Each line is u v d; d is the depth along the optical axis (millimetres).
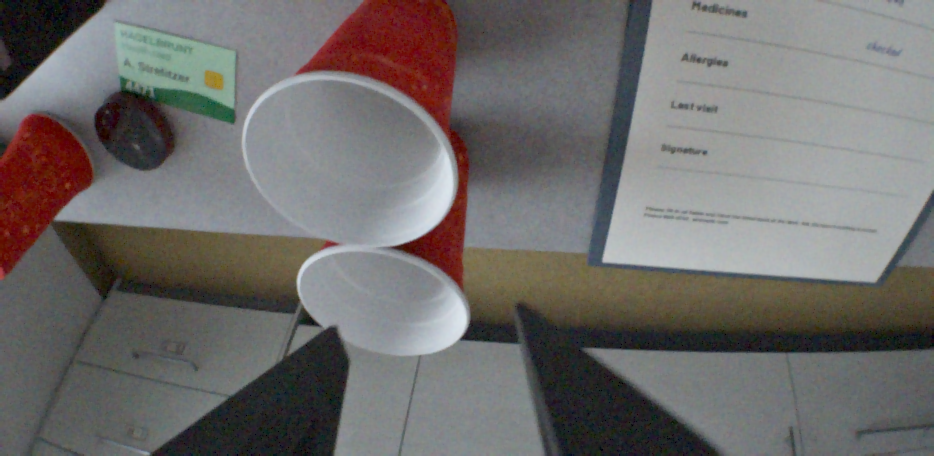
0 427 1288
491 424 1450
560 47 279
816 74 259
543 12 267
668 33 260
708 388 1465
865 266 349
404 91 187
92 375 1593
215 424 84
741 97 278
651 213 343
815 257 350
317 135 246
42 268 1527
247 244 1632
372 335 293
